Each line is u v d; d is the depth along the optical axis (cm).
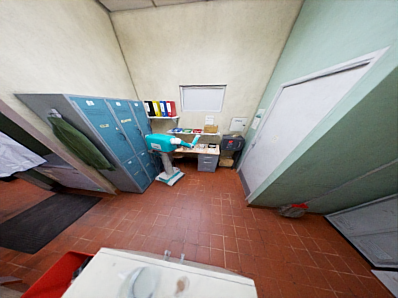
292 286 87.9
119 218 139.1
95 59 116.8
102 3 111.6
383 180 84.9
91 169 129.5
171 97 179.6
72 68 99.8
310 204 128.2
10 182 200.2
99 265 46.5
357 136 63.4
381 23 47.8
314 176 92.9
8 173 89.3
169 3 110.6
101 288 40.6
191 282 42.3
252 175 162.8
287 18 108.1
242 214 146.4
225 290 40.6
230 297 39.1
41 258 101.8
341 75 63.6
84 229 126.1
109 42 128.5
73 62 99.9
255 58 131.9
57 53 89.4
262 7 105.6
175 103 185.8
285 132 104.3
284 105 111.9
